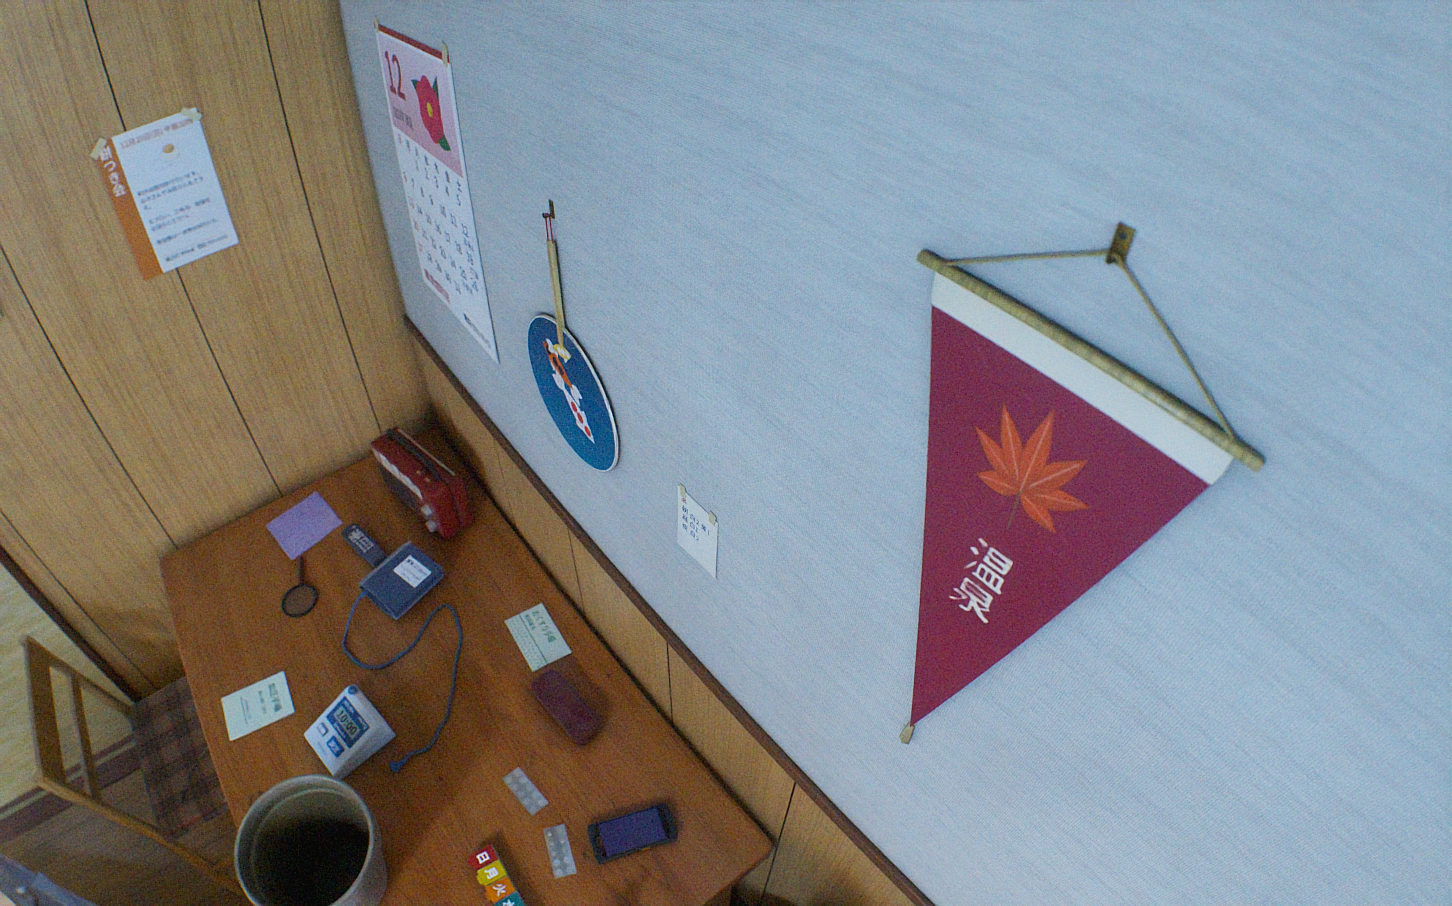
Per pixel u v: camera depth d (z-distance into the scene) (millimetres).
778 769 1107
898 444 577
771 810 1230
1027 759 614
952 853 795
